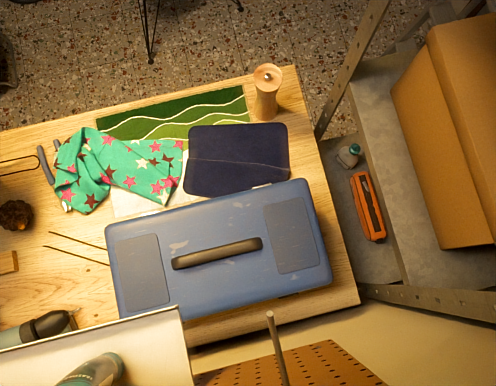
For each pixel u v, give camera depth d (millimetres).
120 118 1001
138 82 1959
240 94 1012
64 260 942
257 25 2011
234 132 993
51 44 1992
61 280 935
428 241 732
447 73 574
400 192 747
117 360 466
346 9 2027
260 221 778
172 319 488
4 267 920
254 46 1992
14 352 481
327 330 789
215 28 2009
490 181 544
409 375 420
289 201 783
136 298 751
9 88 1952
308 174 978
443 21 1525
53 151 987
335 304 926
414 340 553
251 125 996
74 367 478
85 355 480
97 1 2032
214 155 983
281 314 922
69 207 950
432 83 626
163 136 993
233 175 973
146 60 1979
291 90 1015
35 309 924
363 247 1207
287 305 926
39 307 924
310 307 925
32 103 1940
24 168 980
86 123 1000
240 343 897
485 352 432
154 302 750
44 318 712
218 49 1989
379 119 771
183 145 989
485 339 477
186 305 751
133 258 764
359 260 1201
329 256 945
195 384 516
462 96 565
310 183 975
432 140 665
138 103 1009
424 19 1620
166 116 1002
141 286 755
